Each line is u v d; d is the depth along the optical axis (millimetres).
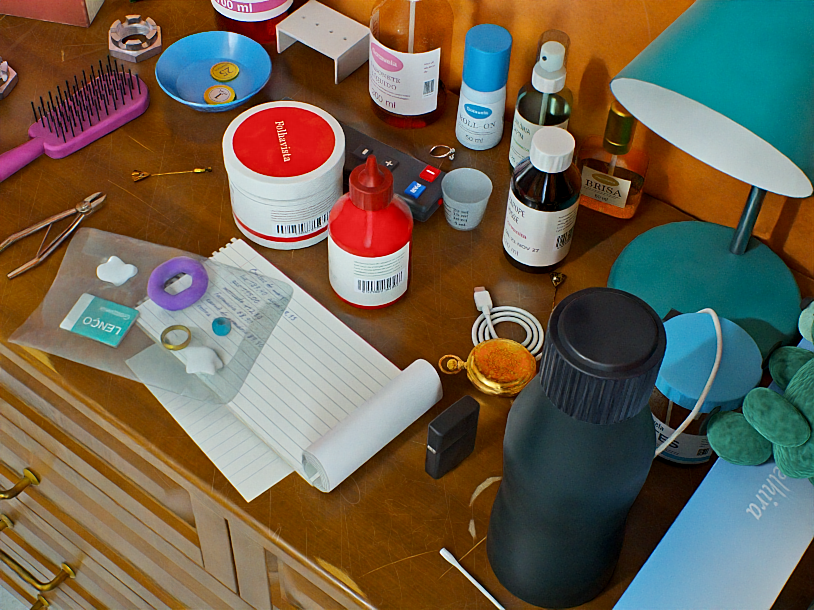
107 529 1094
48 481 1118
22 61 1074
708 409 766
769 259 924
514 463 668
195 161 1002
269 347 875
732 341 790
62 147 989
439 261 941
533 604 756
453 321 903
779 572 673
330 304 910
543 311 912
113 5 1129
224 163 1001
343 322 892
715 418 711
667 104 726
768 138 613
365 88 1066
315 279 925
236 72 1065
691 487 819
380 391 815
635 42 935
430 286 924
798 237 955
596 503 655
